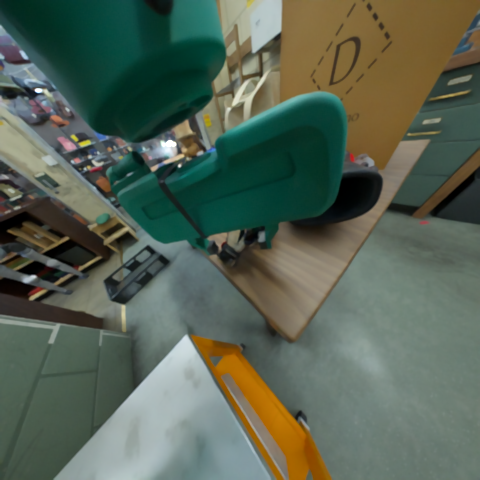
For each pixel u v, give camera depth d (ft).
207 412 0.582
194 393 0.639
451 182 2.490
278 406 1.343
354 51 0.640
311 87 0.828
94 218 5.883
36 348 1.606
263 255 0.609
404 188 3.015
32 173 4.276
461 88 1.917
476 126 2.001
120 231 5.981
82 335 2.161
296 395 1.758
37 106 6.401
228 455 0.487
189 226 0.415
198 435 0.540
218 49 0.166
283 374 1.938
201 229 0.418
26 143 3.950
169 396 0.654
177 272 4.099
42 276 5.345
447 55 0.503
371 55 0.616
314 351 2.023
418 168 2.687
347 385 1.696
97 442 0.600
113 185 0.380
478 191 2.398
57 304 4.613
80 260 5.358
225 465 0.473
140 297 3.782
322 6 0.619
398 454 1.286
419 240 2.761
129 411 0.651
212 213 0.359
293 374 1.909
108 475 0.523
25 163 4.103
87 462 0.562
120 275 4.803
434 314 1.923
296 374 1.900
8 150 3.813
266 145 0.203
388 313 2.085
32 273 5.109
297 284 0.473
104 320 3.540
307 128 0.178
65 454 1.267
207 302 3.118
